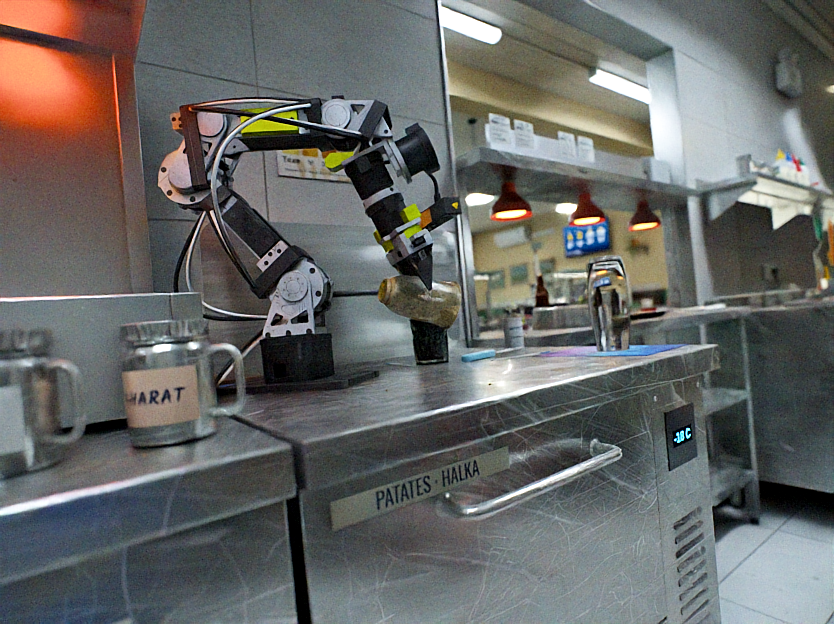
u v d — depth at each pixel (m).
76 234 0.768
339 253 1.021
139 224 0.808
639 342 5.213
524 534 0.543
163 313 0.507
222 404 0.614
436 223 0.794
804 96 3.373
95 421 0.467
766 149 2.873
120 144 0.798
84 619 0.298
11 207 0.722
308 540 0.394
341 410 0.489
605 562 0.630
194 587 0.335
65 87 0.770
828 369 1.880
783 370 2.002
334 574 0.405
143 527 0.300
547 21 3.293
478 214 9.403
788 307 2.008
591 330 1.346
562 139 1.573
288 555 0.376
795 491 2.305
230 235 0.889
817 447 1.926
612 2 1.940
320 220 1.131
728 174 2.522
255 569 0.361
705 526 0.806
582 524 0.605
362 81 1.218
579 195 1.842
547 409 0.533
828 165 3.632
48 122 0.754
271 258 0.708
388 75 1.267
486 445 0.516
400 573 0.444
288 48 1.104
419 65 1.331
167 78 0.949
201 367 0.408
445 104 1.377
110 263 0.794
